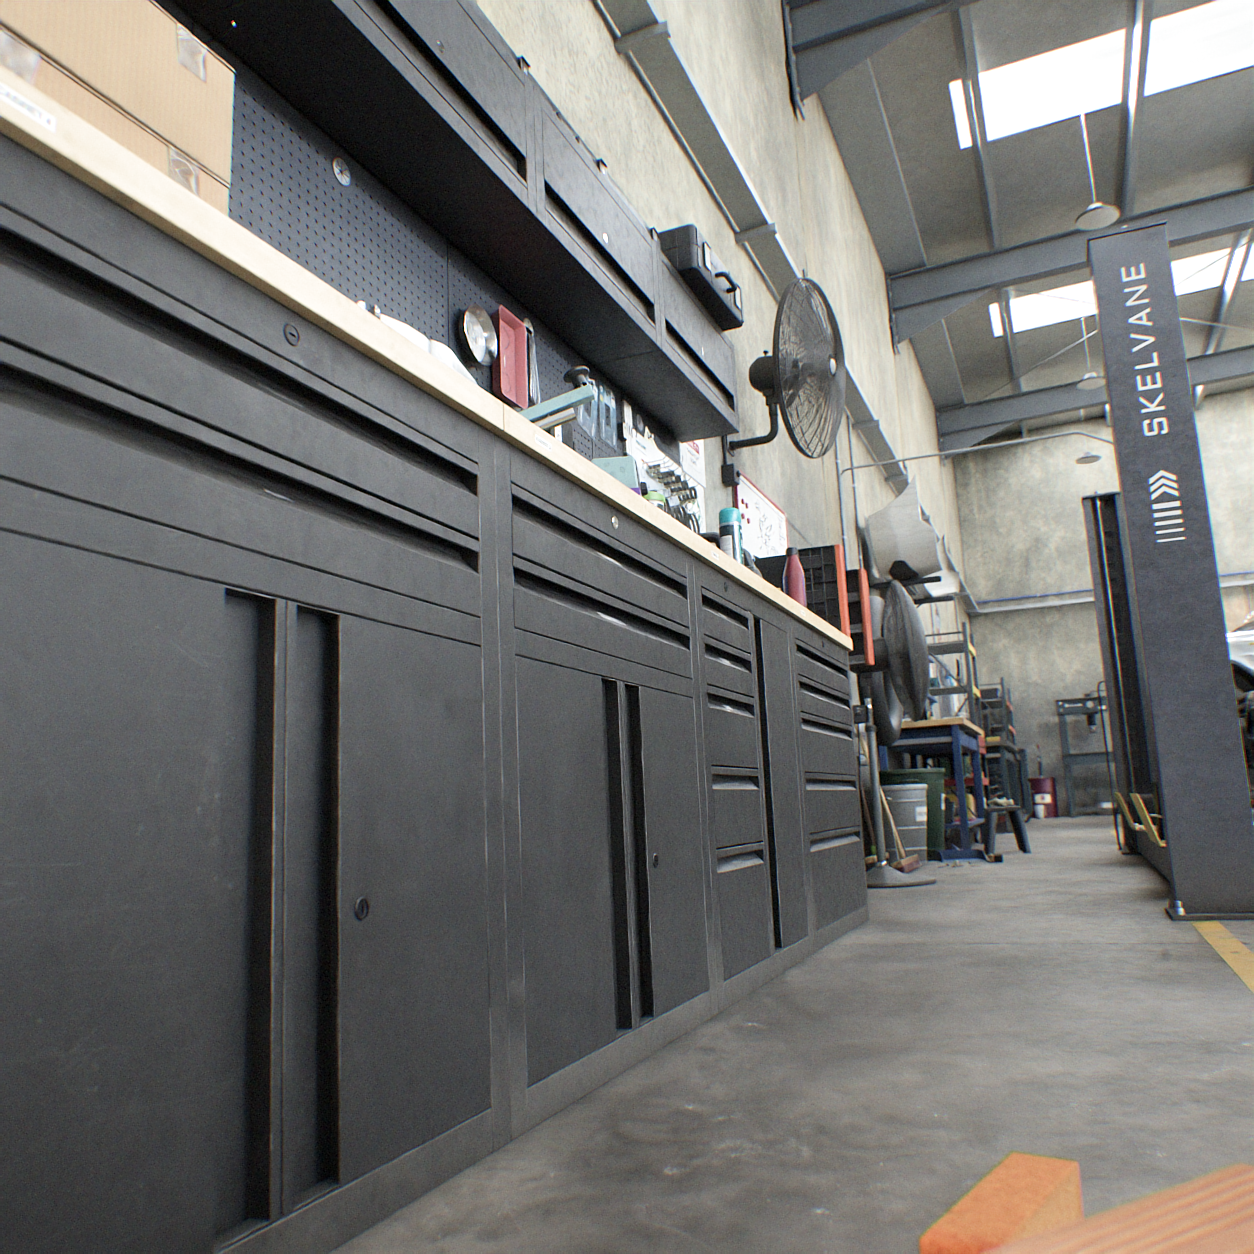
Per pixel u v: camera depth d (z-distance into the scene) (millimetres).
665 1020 1736
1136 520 3235
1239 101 8960
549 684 1478
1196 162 9817
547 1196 1064
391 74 1920
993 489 16863
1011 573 16568
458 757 1238
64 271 822
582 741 1558
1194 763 3077
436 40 2056
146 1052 787
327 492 1067
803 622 2993
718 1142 1213
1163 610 3169
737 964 2119
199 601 887
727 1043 1723
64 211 800
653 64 4016
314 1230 929
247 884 934
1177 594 3161
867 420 7915
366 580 1109
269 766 952
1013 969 2309
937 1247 669
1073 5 7721
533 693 1431
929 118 8910
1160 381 3266
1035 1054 1547
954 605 14604
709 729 2115
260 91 1913
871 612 5753
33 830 721
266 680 968
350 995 1011
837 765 3231
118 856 784
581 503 1649
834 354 4565
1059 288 12117
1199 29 8098
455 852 1210
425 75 2001
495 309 2689
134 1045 777
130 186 844
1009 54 8197
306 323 1061
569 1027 1421
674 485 3688
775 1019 1898
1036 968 2306
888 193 9693
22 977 701
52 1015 718
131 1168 762
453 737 1233
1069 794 15313
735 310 3695
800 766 2787
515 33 3059
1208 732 3075
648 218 4010
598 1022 1505
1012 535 16646
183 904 836
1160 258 3318
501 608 1373
